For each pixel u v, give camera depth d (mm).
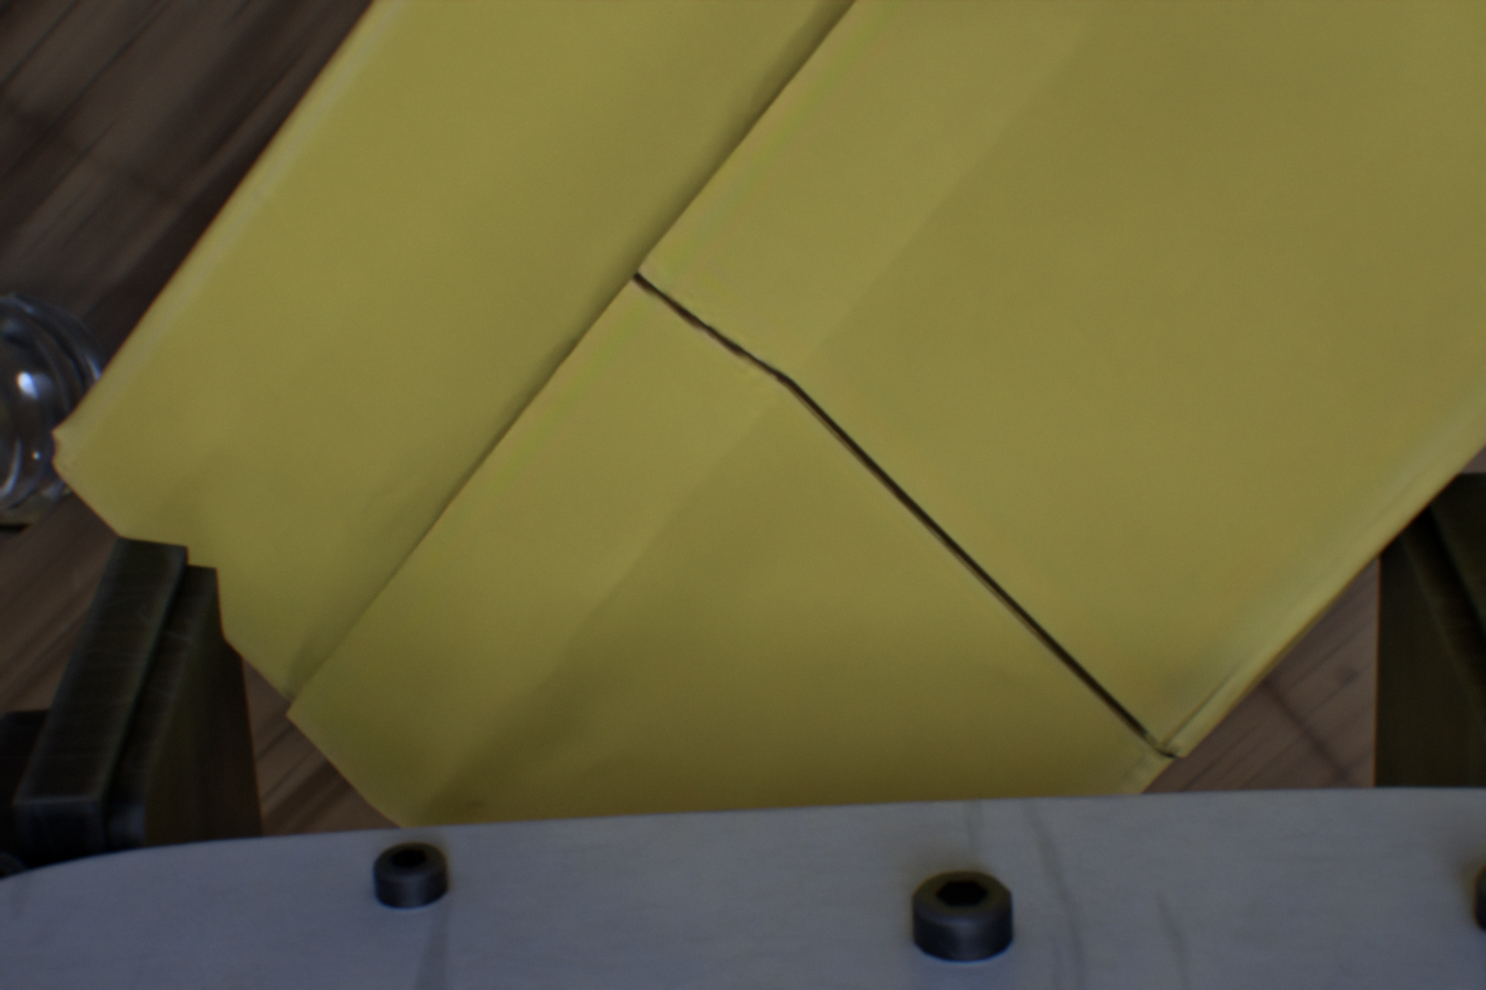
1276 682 381
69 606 442
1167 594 204
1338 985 153
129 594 224
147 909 164
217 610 229
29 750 222
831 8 205
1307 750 381
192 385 227
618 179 213
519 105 214
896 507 209
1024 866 163
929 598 210
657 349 212
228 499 228
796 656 214
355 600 227
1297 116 195
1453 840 164
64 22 423
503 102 214
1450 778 213
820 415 210
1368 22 192
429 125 216
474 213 217
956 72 201
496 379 219
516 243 216
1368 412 197
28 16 425
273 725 434
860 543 211
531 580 219
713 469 214
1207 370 200
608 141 212
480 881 164
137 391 229
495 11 213
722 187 207
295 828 436
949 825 167
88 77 423
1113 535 204
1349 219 195
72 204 428
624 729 220
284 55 412
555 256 216
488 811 225
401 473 223
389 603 224
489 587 221
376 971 157
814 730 215
